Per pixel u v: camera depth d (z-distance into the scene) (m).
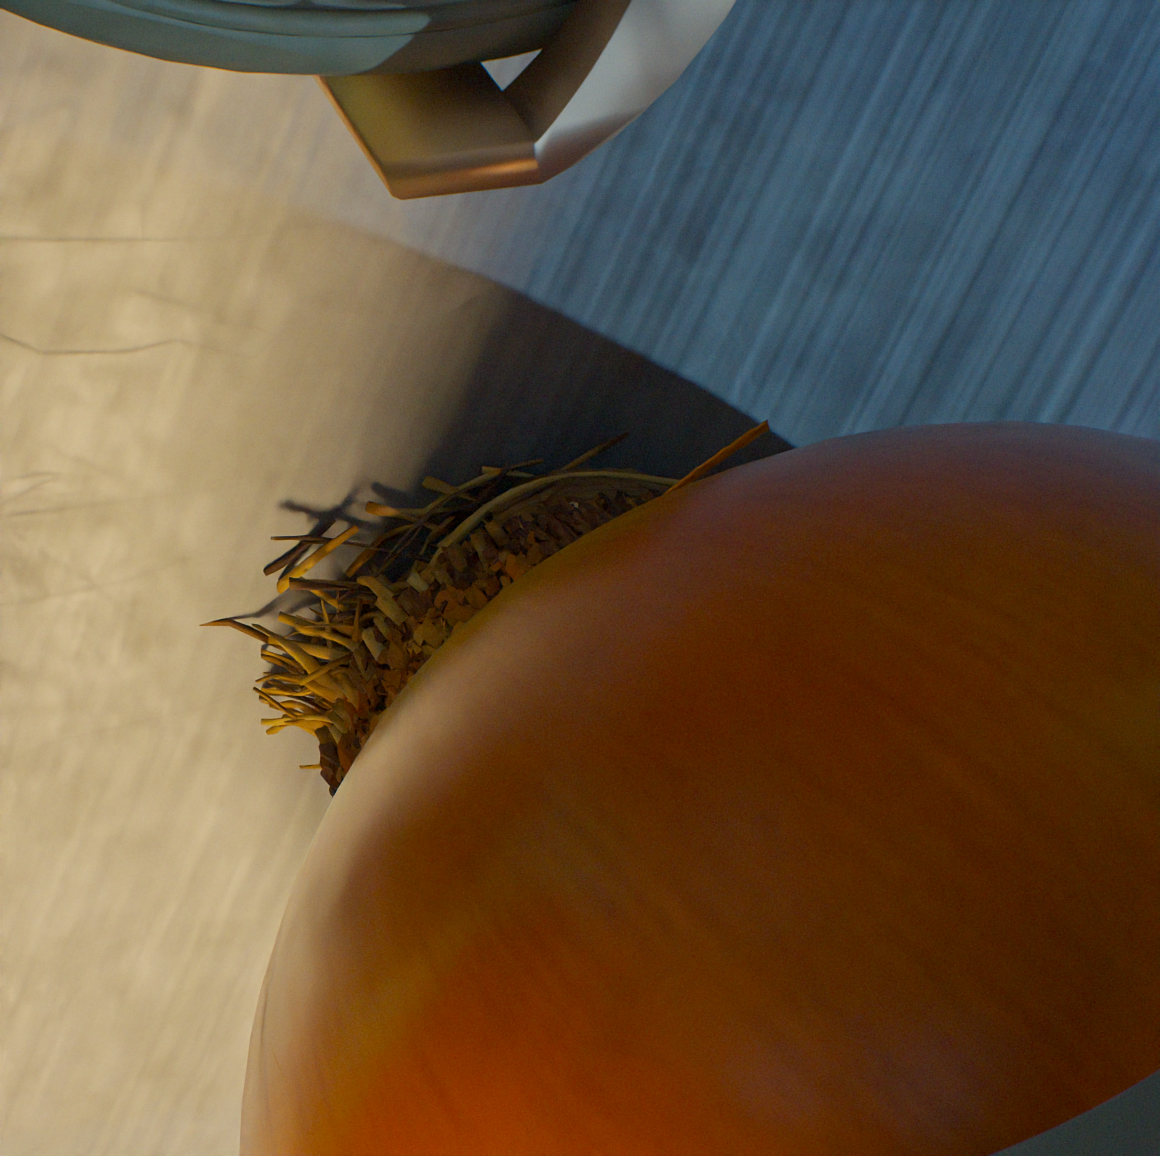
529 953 0.135
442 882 0.141
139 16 0.131
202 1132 0.206
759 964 0.128
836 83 0.167
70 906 0.193
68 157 0.163
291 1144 0.147
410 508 0.179
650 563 0.148
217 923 0.195
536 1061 0.133
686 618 0.141
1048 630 0.134
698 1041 0.128
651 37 0.135
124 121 0.162
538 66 0.137
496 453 0.178
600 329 0.174
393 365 0.173
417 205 0.168
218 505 0.177
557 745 0.140
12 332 0.169
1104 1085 0.123
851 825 0.129
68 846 0.190
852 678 0.134
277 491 0.177
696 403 0.178
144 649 0.182
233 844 0.192
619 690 0.140
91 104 0.161
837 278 0.174
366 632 0.171
